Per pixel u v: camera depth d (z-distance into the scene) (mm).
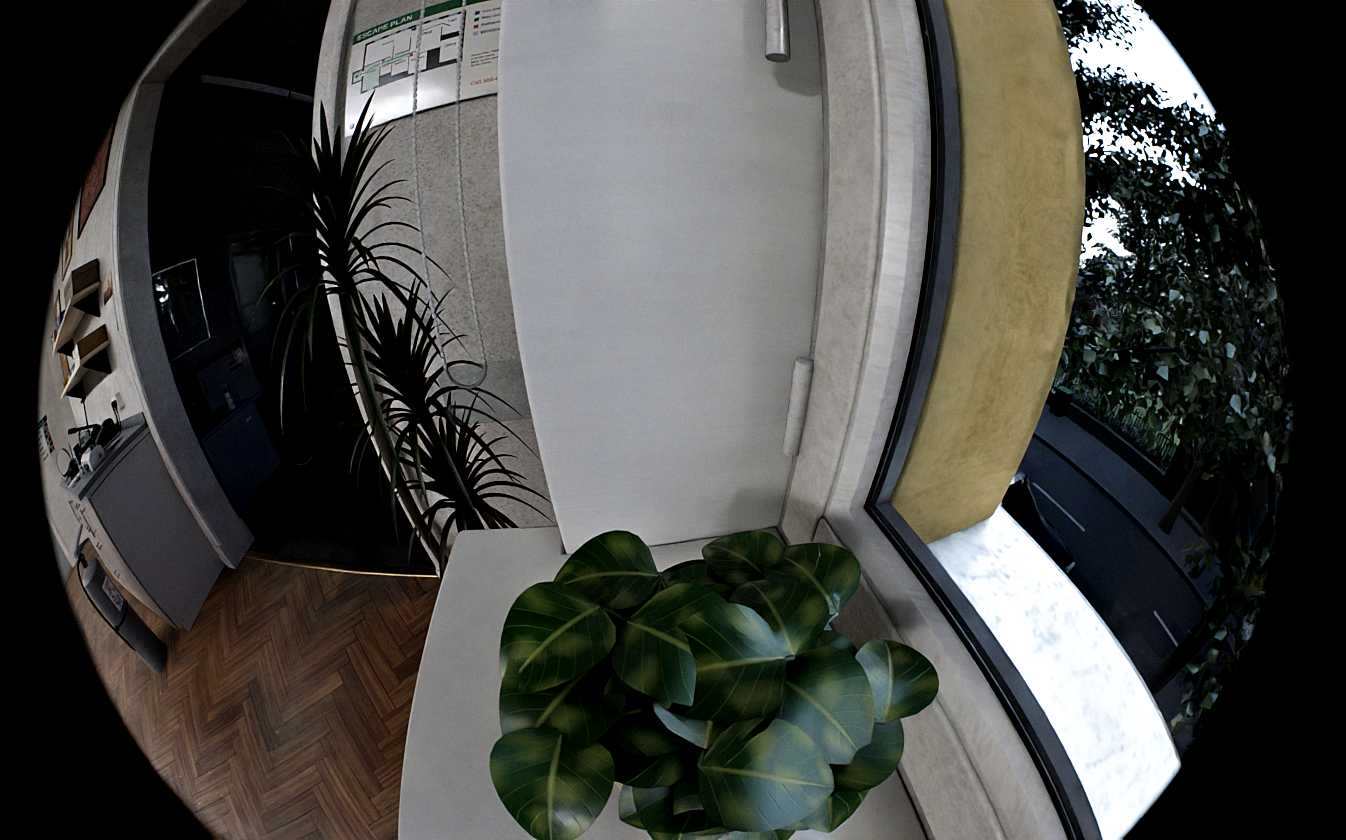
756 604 145
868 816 132
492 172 626
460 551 378
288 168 2857
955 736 109
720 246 266
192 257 1572
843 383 234
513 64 175
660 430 335
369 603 1063
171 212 1015
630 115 210
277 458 1689
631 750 96
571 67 184
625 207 243
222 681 463
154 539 488
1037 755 67
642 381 310
